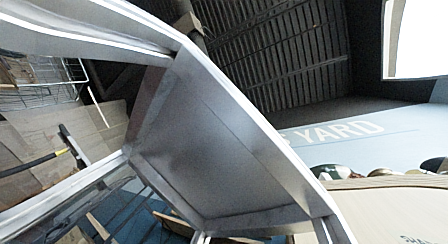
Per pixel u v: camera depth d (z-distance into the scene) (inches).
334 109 77.85
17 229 4.76
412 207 7.22
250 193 8.81
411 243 5.97
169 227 34.59
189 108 7.82
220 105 5.31
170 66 5.52
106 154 255.44
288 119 92.07
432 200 7.21
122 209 51.08
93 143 235.70
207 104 5.55
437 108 39.01
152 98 6.82
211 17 114.12
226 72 130.34
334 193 11.15
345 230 4.36
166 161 11.55
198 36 93.79
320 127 63.50
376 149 34.85
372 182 10.11
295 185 5.43
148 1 130.06
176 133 9.29
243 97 6.20
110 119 278.47
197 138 8.62
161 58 4.65
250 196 8.95
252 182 8.28
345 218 8.69
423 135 31.07
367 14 59.22
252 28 104.12
